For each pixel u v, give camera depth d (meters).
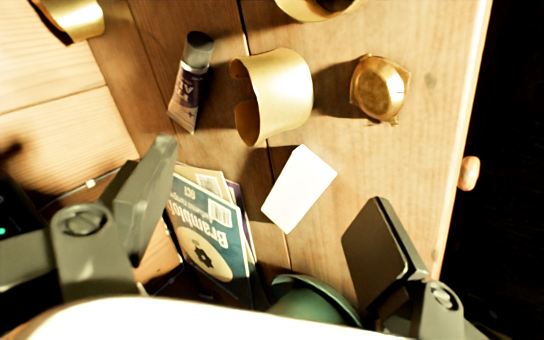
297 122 0.226
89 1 0.331
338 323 0.313
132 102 0.407
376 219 0.112
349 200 0.244
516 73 0.775
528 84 0.771
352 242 0.124
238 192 0.347
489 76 0.748
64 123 0.397
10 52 0.340
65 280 0.053
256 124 0.241
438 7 0.143
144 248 0.089
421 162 0.189
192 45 0.233
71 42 0.385
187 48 0.237
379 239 0.107
